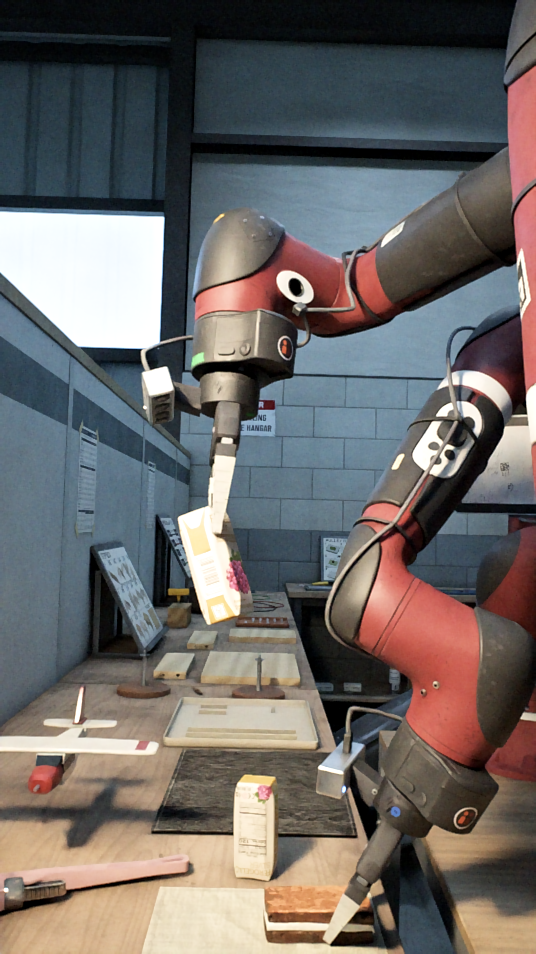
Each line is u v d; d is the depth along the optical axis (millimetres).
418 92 5547
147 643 2309
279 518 5204
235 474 5219
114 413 2539
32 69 5767
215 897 836
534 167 459
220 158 5503
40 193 5680
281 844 981
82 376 2080
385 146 5366
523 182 469
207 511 731
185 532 734
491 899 809
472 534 5211
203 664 2183
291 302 800
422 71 5556
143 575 3275
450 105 5543
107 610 2518
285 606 3737
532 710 1230
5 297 1448
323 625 5164
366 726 3035
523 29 489
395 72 5554
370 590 731
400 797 735
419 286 786
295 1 5496
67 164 5701
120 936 755
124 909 807
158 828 1009
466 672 703
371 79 5549
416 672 725
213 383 762
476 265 753
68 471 1954
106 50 5649
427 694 725
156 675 1975
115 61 5708
